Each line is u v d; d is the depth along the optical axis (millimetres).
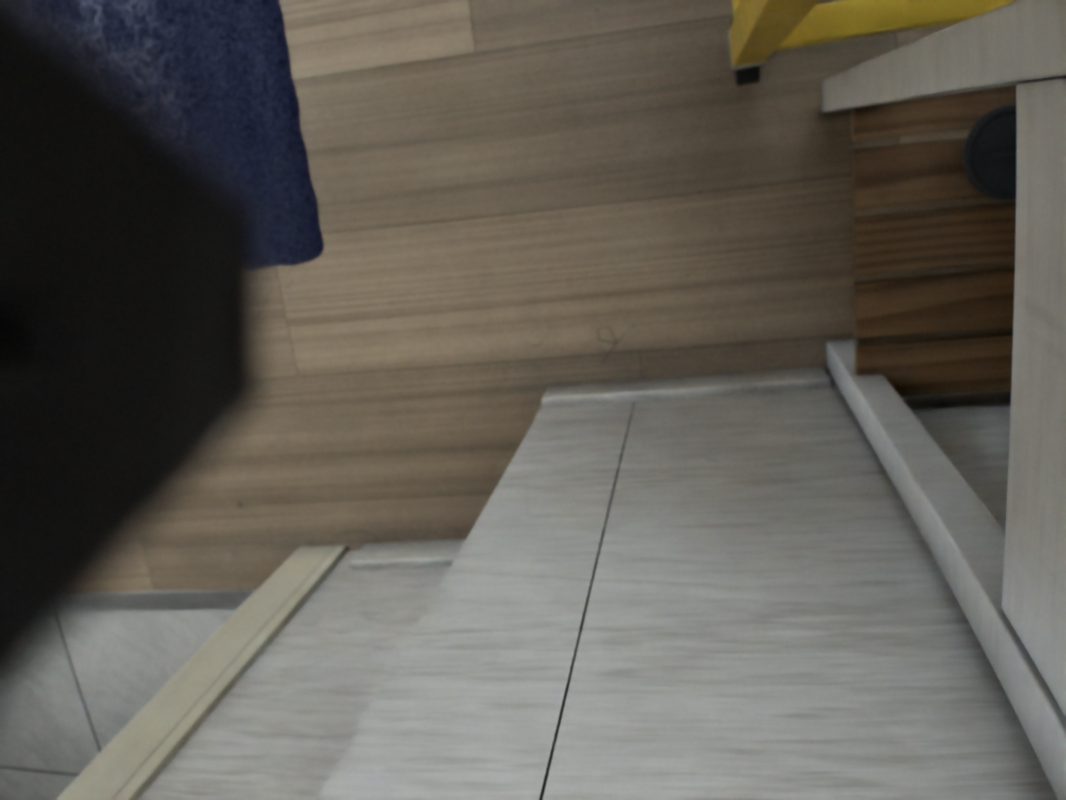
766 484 777
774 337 1084
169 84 1114
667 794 424
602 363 1132
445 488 1225
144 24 1095
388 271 1144
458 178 1092
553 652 555
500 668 545
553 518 758
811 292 1061
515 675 536
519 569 672
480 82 1053
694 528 706
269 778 809
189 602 1357
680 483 802
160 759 836
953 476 637
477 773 455
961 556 524
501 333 1143
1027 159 382
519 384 1160
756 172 1031
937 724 448
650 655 540
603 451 912
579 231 1086
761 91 1004
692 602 595
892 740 441
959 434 840
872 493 733
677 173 1046
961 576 524
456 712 507
